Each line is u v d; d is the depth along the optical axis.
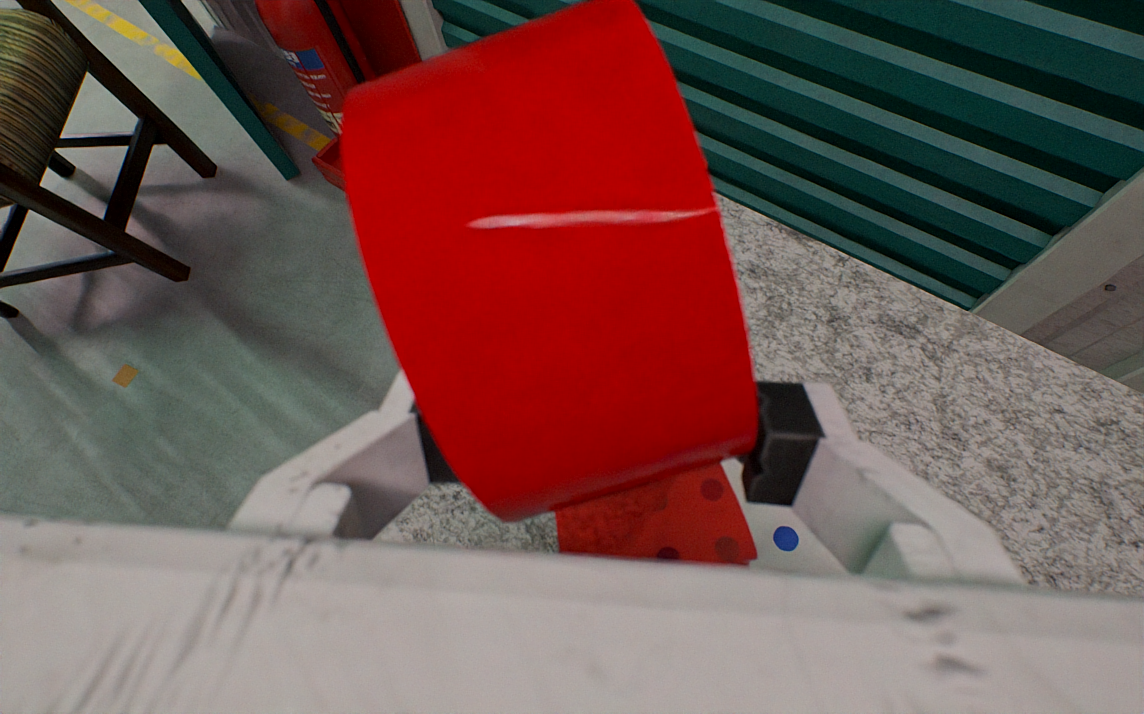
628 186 0.067
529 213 0.068
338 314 1.309
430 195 0.069
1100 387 0.359
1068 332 0.762
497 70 0.075
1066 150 0.568
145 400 1.268
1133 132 0.531
